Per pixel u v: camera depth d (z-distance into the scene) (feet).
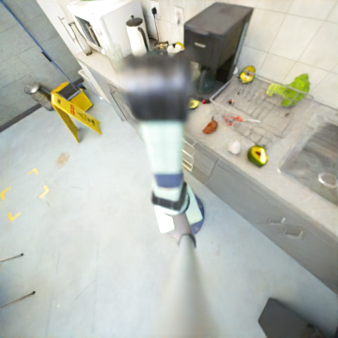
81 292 3.839
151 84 0.540
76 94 6.262
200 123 2.372
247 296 3.476
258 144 2.001
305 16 1.807
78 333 3.476
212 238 4.109
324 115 2.192
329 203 1.634
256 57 2.508
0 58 5.760
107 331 3.441
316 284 3.451
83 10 2.964
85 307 3.688
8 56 5.877
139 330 3.394
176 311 0.308
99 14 2.757
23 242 4.581
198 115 2.457
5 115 6.877
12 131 7.050
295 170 2.399
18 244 4.568
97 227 4.566
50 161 5.966
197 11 2.658
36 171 5.801
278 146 2.036
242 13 1.714
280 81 2.507
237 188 2.773
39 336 3.522
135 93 0.550
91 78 5.944
